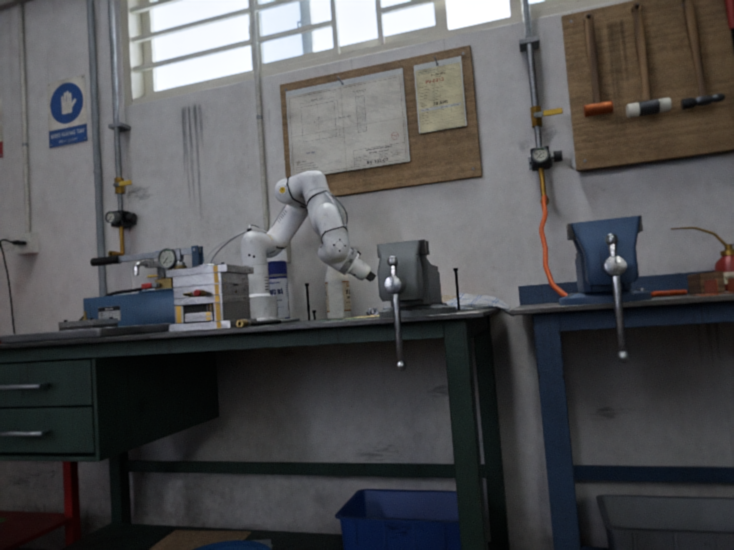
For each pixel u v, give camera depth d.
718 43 1.559
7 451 1.486
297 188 1.668
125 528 1.959
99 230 2.188
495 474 1.638
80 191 2.259
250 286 1.706
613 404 1.642
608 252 0.954
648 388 1.616
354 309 1.892
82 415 1.417
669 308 1.032
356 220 1.902
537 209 1.727
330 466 1.812
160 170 2.147
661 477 1.526
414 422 1.816
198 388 1.826
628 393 1.631
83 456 1.419
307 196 1.648
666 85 1.594
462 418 1.131
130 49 2.223
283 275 1.861
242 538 1.782
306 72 1.979
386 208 1.872
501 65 1.776
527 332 1.722
